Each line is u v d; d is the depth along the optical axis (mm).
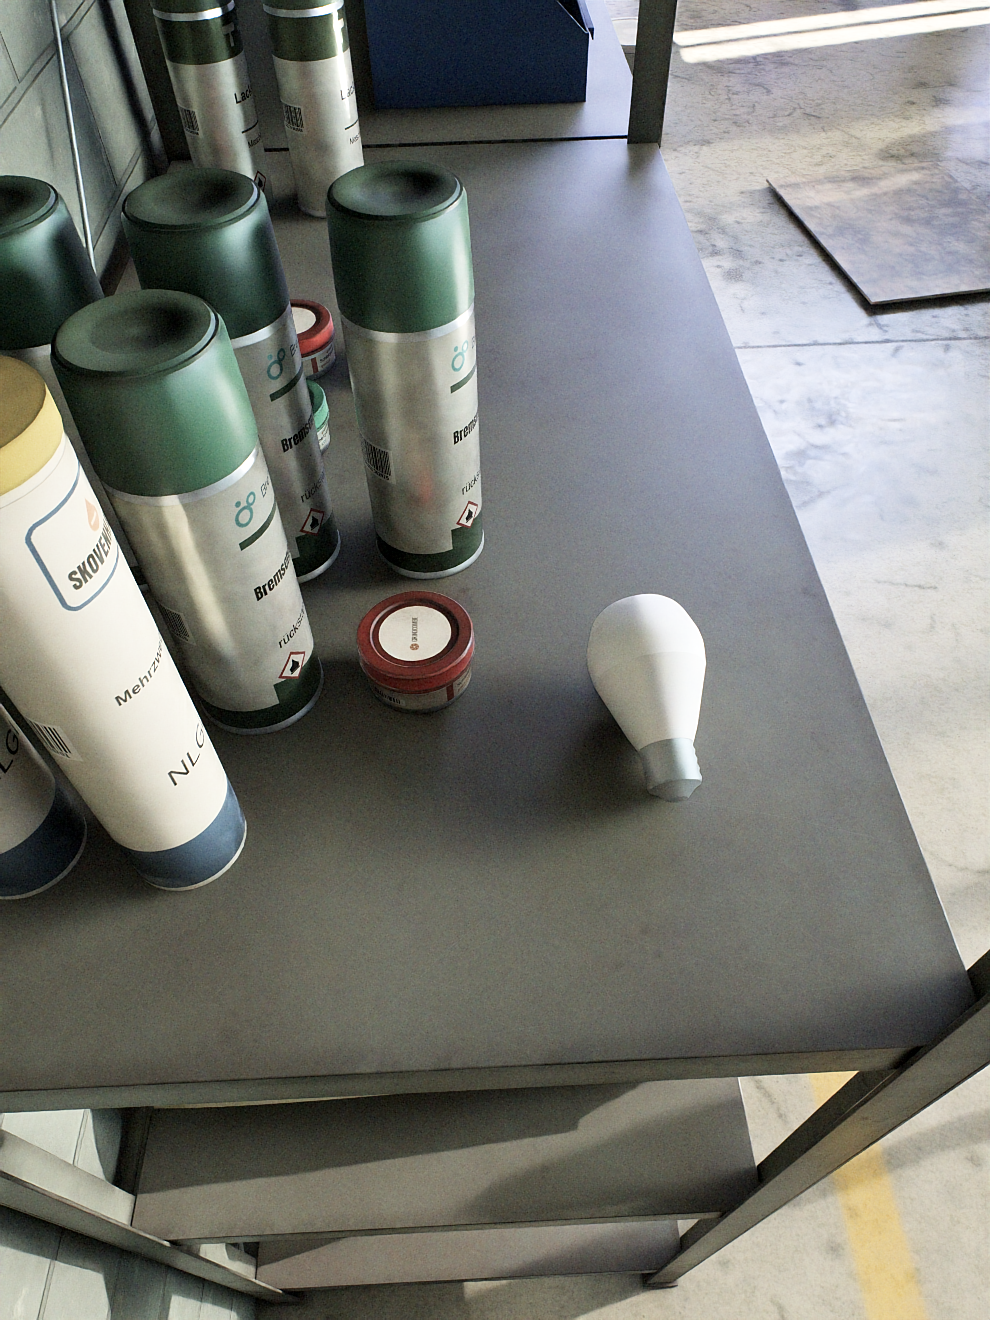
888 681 1708
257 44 1120
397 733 465
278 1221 700
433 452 463
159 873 398
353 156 797
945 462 2107
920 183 2953
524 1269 1036
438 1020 374
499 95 977
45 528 254
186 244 374
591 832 427
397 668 447
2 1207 565
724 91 3549
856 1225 1159
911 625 1794
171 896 410
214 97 747
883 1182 1188
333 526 534
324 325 646
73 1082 361
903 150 3179
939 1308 1103
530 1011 375
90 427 323
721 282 2636
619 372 663
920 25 3985
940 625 1793
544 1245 1050
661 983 382
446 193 385
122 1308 733
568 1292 1120
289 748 460
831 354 2394
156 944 396
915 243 2704
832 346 2418
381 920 401
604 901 405
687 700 427
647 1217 706
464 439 470
